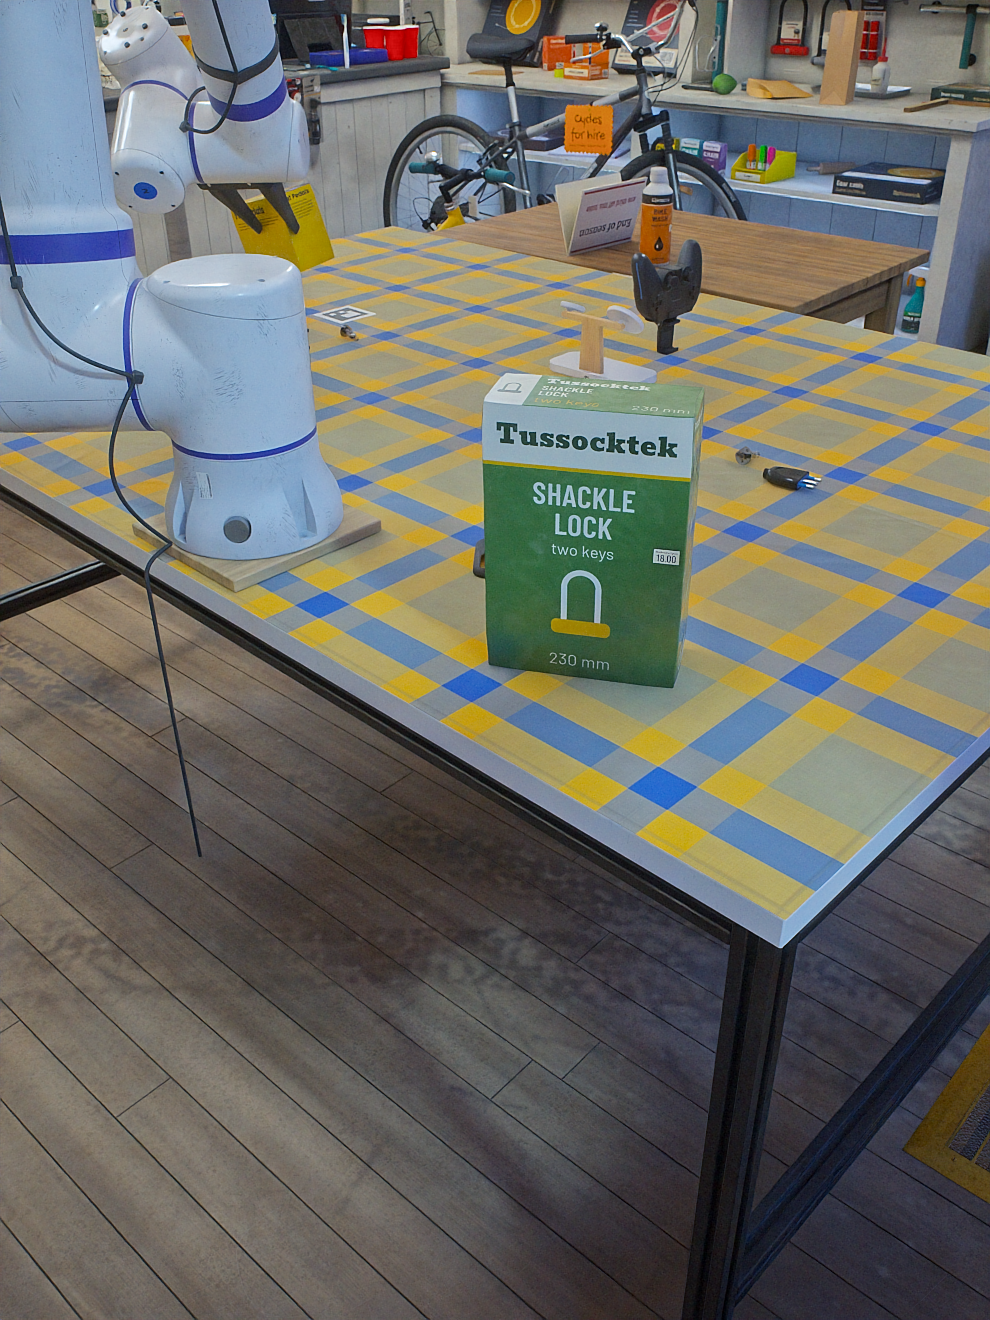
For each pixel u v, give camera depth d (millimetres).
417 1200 1465
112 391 1191
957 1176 1479
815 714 1038
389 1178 1491
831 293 2344
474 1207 1456
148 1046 1673
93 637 2642
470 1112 1574
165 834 2065
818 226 4760
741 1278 1151
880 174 4079
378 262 2448
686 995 1741
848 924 1859
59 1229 1436
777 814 923
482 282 2300
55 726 2348
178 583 1298
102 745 2292
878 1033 1676
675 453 956
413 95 4931
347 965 1800
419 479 1487
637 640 1056
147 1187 1484
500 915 1887
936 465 1506
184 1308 1351
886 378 1794
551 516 1013
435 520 1385
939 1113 1557
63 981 1778
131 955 1822
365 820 2091
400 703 1071
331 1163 1510
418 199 5154
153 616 1290
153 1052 1663
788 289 2356
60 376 1181
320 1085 1613
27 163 1116
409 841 2042
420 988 1759
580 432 967
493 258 2464
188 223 4359
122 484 1487
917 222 4485
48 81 1097
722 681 1085
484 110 5177
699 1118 1561
